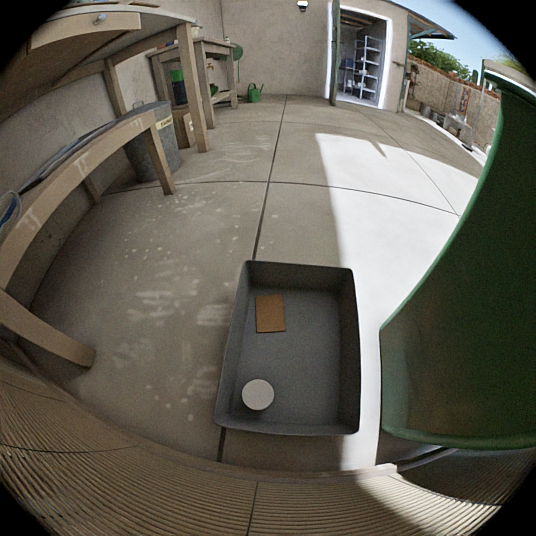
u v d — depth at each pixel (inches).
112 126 20.00
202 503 5.24
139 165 34.08
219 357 18.07
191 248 25.75
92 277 24.01
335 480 8.54
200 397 15.94
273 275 20.41
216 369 17.43
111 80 24.31
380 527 2.51
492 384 3.94
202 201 31.50
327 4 38.57
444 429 5.91
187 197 32.57
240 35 68.44
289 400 15.53
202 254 25.08
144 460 8.16
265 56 82.40
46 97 11.88
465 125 76.03
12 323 7.50
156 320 20.27
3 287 6.81
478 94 65.70
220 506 5.24
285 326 19.40
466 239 7.06
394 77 74.41
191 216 29.47
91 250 27.26
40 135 15.69
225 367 14.29
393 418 11.69
